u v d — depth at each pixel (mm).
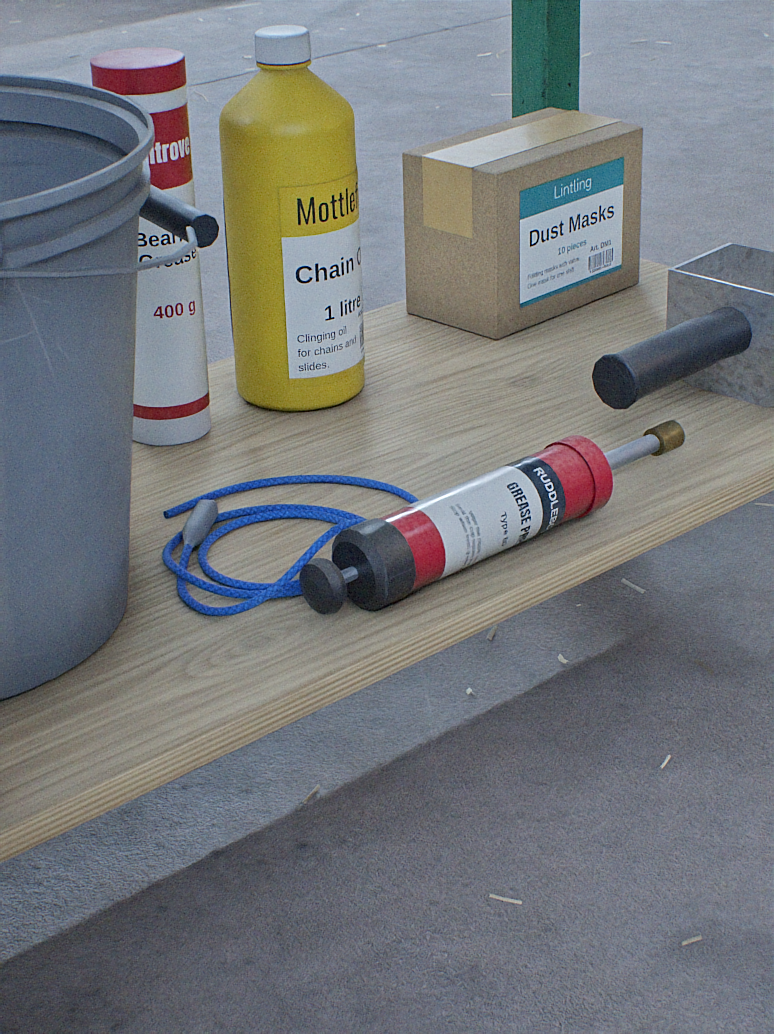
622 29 3152
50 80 1011
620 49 3022
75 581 938
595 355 1329
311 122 1173
